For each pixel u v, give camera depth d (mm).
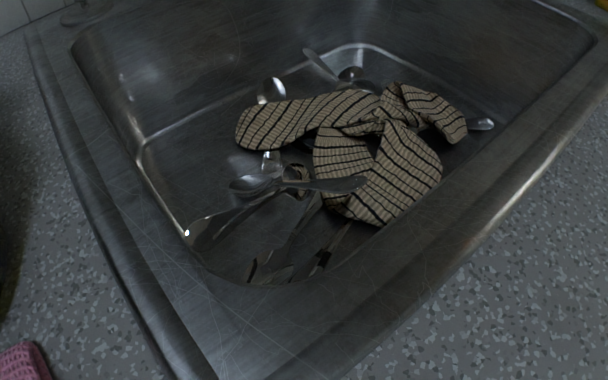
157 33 410
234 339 144
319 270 348
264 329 146
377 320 145
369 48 612
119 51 393
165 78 451
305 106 479
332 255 362
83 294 160
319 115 447
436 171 407
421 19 512
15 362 125
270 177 403
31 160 222
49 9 398
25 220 189
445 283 157
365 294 154
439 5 476
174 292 158
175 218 398
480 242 167
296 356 138
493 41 438
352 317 147
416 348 140
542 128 217
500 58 441
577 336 134
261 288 158
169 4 398
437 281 155
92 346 143
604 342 131
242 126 469
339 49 610
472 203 182
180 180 434
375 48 610
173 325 147
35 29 368
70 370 136
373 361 138
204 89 498
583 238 166
